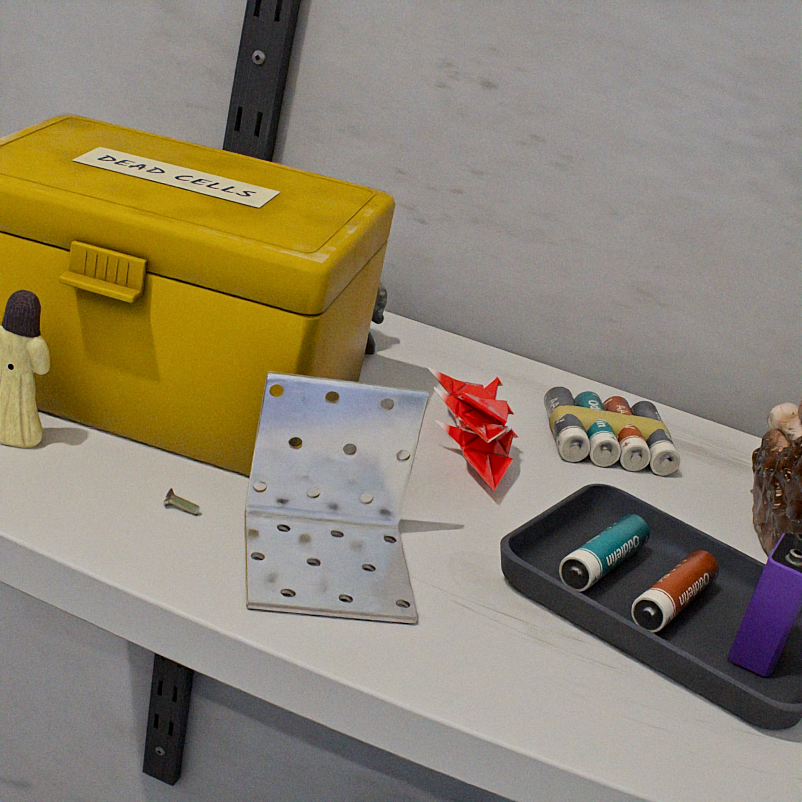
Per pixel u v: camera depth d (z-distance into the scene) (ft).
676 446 1.942
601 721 1.291
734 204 1.921
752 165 1.888
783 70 1.816
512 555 1.458
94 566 1.356
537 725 1.266
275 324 1.494
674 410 2.067
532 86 1.966
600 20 1.888
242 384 1.537
